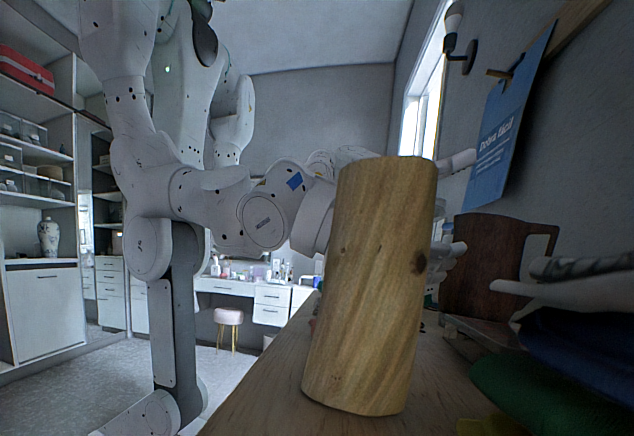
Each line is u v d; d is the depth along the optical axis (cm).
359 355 14.7
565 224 39.2
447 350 31.7
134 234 66.0
